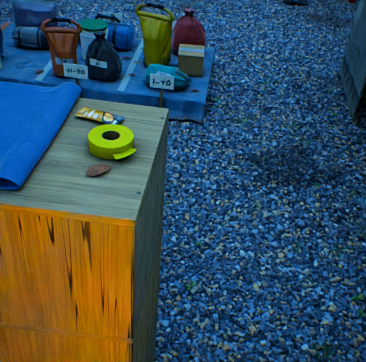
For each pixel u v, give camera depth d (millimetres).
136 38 4850
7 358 1175
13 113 1137
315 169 3261
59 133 1095
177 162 3206
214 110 3797
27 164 962
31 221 913
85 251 944
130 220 884
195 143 3413
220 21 5413
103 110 1191
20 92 1214
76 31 3587
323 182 3153
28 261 977
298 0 6040
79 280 993
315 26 5499
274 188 3057
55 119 1102
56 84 3644
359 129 3733
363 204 2988
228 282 2422
